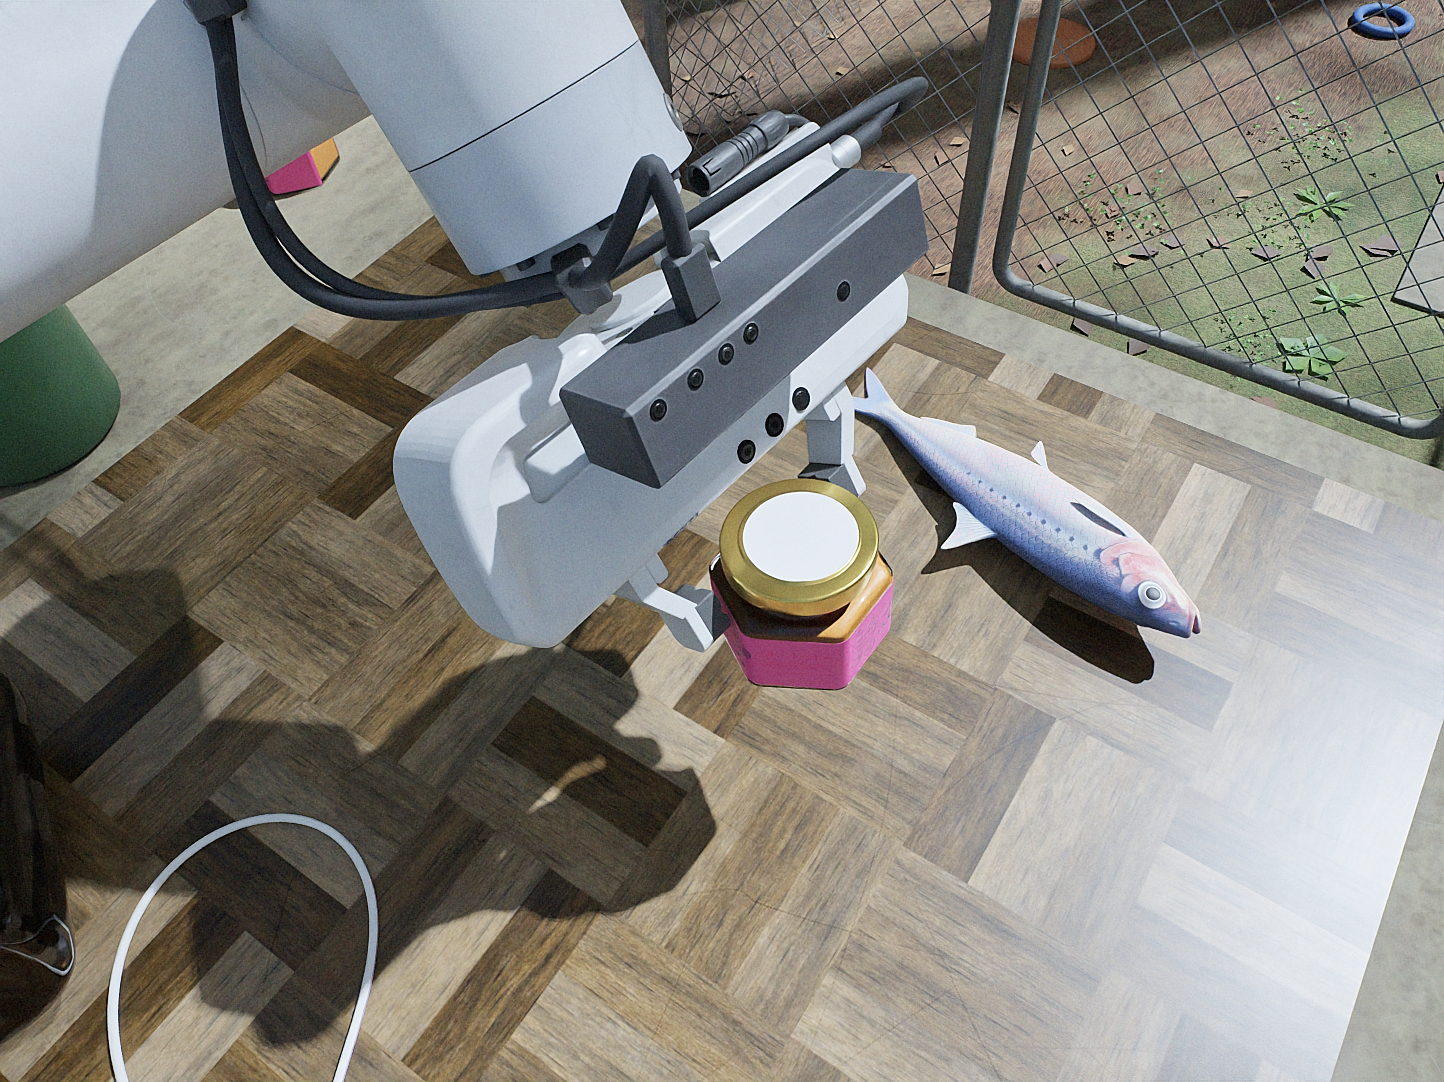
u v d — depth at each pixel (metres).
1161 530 0.565
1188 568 0.550
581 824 0.483
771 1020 0.430
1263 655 0.518
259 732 0.519
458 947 0.453
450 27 0.274
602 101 0.292
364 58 0.285
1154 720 0.500
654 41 2.208
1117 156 2.495
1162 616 0.497
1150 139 2.529
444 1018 0.436
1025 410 0.622
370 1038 0.433
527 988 0.442
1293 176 2.418
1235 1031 0.419
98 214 0.313
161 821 0.494
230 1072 0.428
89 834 0.492
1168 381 0.633
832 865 0.466
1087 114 2.604
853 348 0.387
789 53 2.839
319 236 0.757
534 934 0.455
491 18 0.274
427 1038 0.432
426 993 0.442
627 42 0.300
